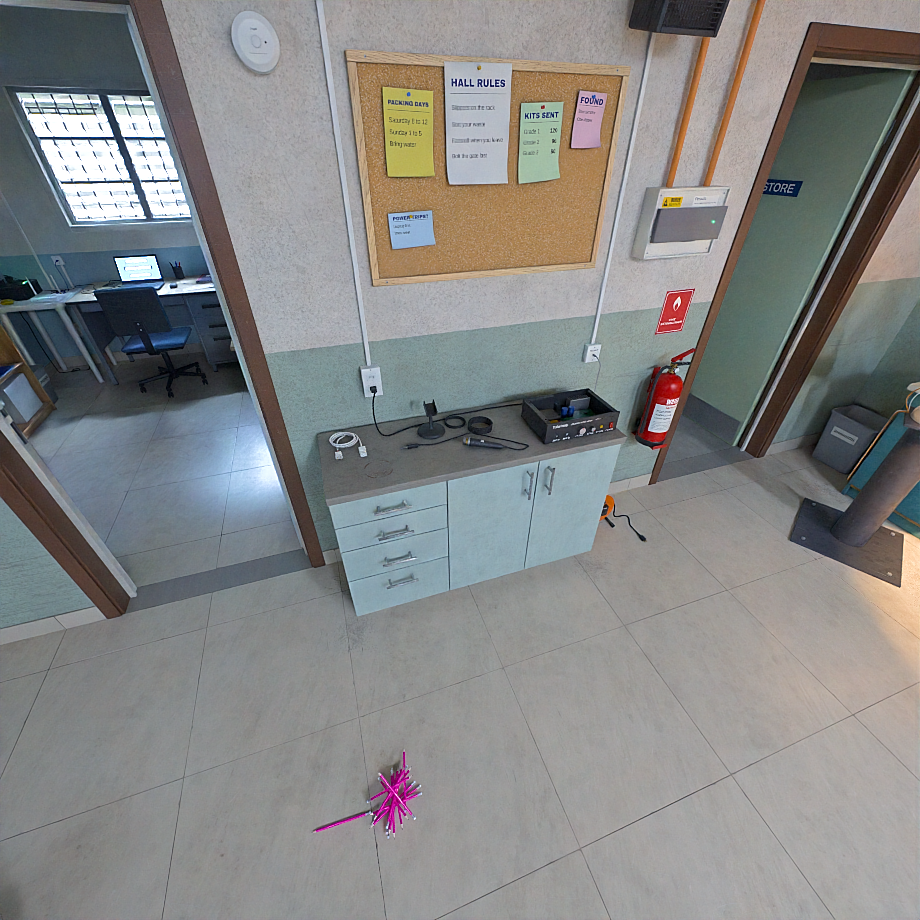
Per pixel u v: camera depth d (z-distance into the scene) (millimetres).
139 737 1550
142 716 1607
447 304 1615
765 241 2546
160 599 2022
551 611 1971
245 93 1115
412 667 1759
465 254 1517
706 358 3093
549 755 1505
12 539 1593
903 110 1922
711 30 1234
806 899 1217
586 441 1682
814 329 2440
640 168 1557
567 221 1568
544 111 1336
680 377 2077
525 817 1365
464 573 1916
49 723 1587
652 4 1186
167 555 2240
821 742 1538
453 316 1651
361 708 1630
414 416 1855
